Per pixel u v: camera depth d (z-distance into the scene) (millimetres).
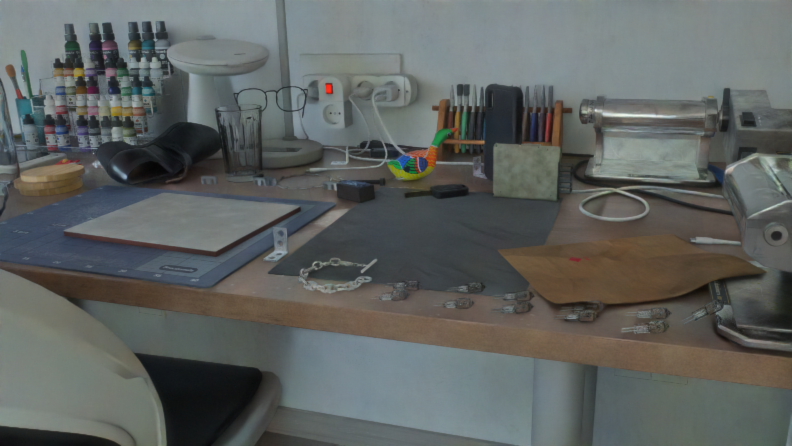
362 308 706
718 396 1398
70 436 981
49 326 616
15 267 843
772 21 1177
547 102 1335
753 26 1188
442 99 1317
